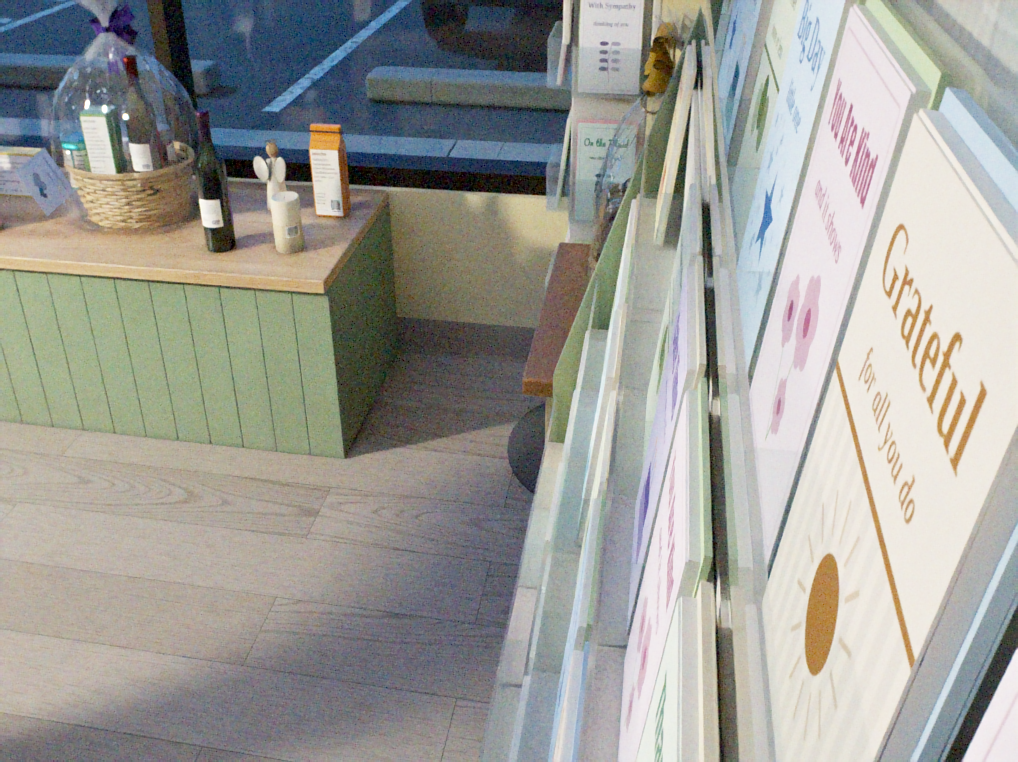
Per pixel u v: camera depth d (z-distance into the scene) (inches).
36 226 96.72
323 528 86.05
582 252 72.39
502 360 110.01
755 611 14.65
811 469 12.98
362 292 96.82
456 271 106.55
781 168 20.28
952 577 7.87
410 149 172.84
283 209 88.15
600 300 51.66
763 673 13.65
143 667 72.89
